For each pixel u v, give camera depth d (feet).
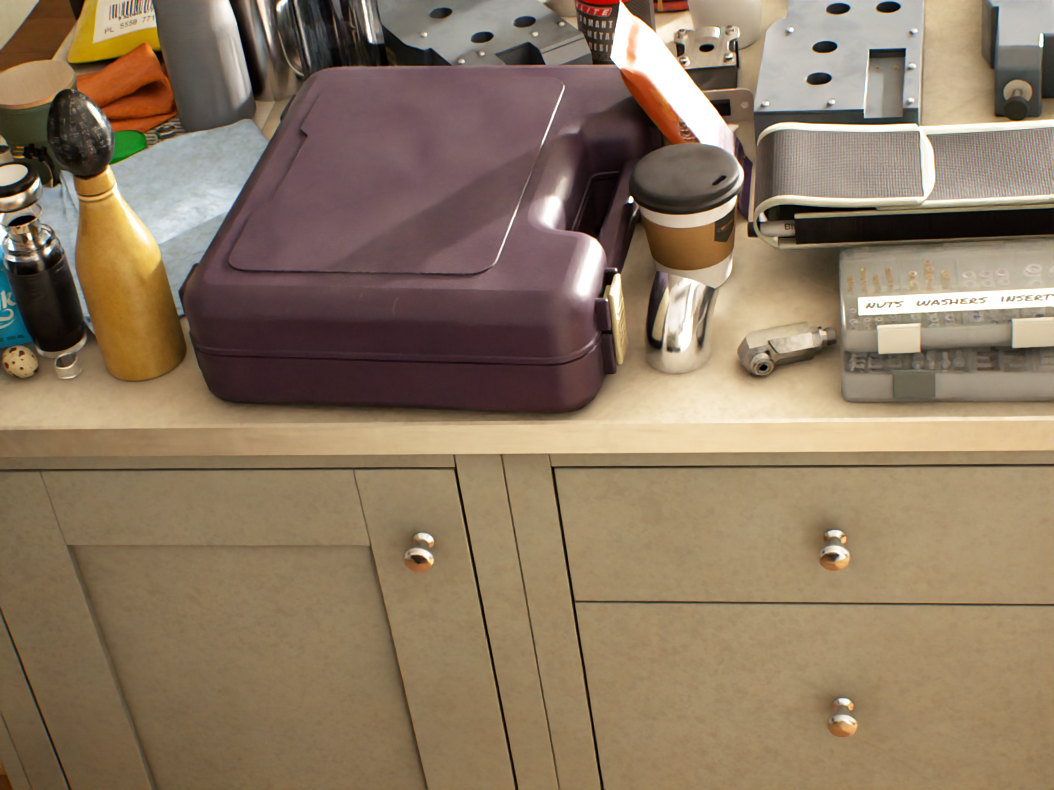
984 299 4.904
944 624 5.460
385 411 5.216
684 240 5.307
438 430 5.164
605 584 5.545
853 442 5.000
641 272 5.557
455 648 5.781
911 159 5.353
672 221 5.274
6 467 5.592
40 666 6.079
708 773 5.955
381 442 5.216
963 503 5.193
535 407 5.073
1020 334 4.855
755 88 6.250
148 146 6.439
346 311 5.018
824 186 5.276
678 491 5.303
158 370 5.445
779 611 5.516
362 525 5.538
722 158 5.335
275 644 5.914
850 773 5.870
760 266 5.509
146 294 5.314
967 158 5.358
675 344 5.140
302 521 5.560
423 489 5.424
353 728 6.092
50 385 5.493
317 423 5.214
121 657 6.042
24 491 5.638
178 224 5.993
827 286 5.399
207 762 6.284
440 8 6.512
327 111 5.733
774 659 5.630
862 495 5.224
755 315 5.339
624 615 5.607
